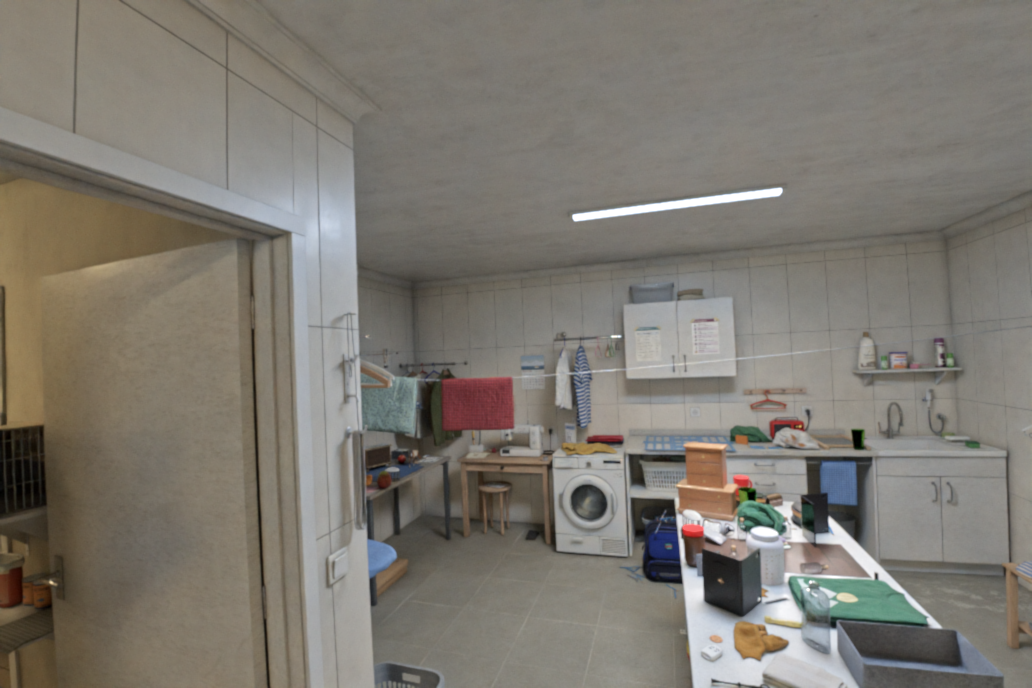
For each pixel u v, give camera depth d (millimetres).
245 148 1094
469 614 2983
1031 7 1133
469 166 2058
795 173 2282
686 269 4192
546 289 4592
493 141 1829
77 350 1448
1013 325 2908
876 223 3293
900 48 1309
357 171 2052
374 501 4201
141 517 1333
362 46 1233
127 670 1360
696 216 2976
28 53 692
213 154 1011
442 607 3082
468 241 3375
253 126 1119
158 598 1307
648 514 4139
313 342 1290
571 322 4512
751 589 1510
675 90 1513
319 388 1304
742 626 1378
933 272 3610
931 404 3606
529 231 3178
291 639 1195
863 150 2025
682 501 2447
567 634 2717
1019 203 2767
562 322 4539
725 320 3775
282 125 1211
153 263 1320
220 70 1033
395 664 2109
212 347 1232
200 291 1250
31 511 1532
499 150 1911
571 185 2345
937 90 1537
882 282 3720
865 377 3711
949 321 3573
